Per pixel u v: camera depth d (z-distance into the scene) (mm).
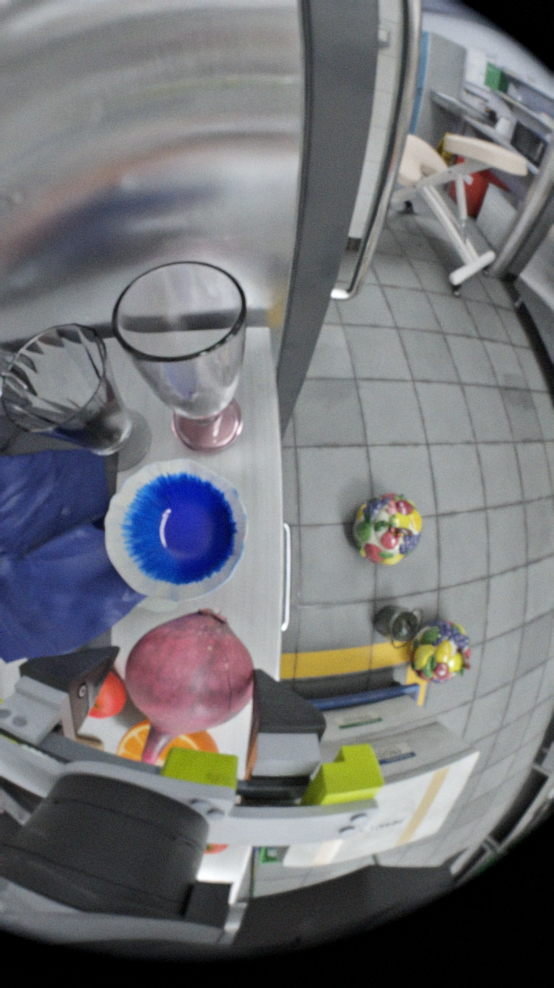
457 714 668
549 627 644
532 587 762
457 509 981
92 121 149
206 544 299
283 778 66
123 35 78
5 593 304
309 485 1127
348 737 536
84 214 240
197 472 274
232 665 131
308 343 437
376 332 1281
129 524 283
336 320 1331
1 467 356
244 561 299
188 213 244
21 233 251
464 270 1159
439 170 1025
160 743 122
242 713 245
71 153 175
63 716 90
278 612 277
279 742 76
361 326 1303
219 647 137
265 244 273
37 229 249
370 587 968
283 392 591
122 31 75
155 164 194
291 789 63
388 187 204
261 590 287
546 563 770
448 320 1243
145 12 60
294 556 1056
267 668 259
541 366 1056
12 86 101
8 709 81
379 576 973
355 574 994
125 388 381
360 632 919
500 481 963
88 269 311
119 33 76
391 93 529
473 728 601
